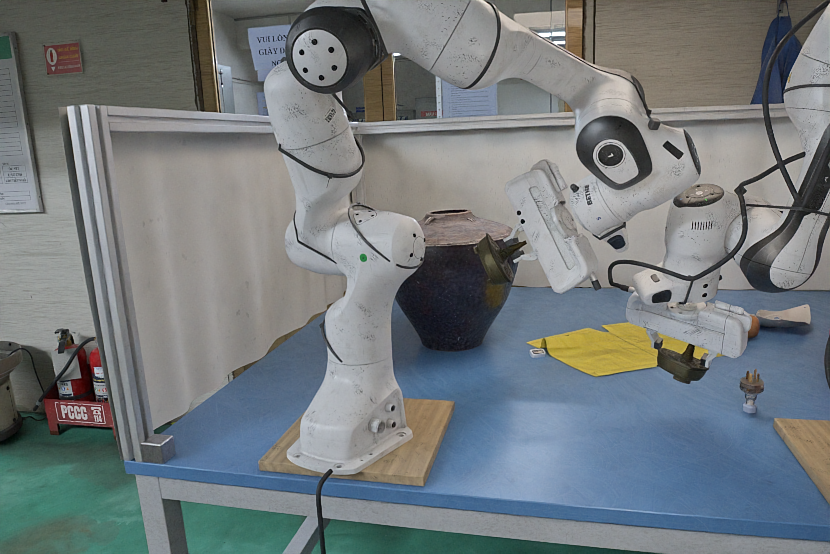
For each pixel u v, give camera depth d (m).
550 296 1.967
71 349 2.727
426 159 2.095
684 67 2.138
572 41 2.196
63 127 0.900
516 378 1.303
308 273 1.818
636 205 0.845
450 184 2.101
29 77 2.661
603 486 0.884
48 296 2.905
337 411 0.951
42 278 2.888
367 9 0.711
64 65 2.610
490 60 0.745
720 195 0.873
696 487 0.868
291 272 1.687
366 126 2.069
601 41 2.173
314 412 0.965
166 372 1.152
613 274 2.047
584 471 0.927
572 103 0.886
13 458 2.603
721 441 0.995
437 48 0.739
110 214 0.939
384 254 0.901
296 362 1.457
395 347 1.536
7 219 2.853
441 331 1.448
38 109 2.687
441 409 1.125
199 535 2.036
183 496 1.014
